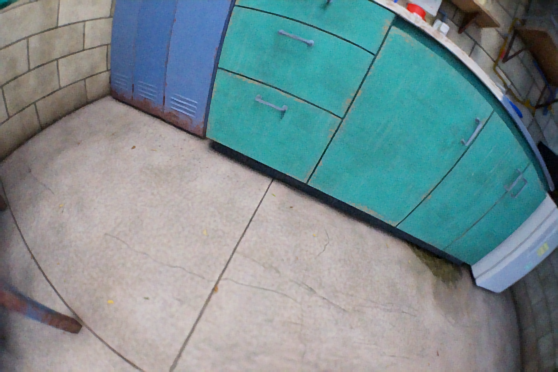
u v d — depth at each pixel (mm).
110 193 612
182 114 964
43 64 424
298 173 883
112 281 415
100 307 341
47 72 480
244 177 942
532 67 406
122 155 762
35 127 543
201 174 862
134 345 319
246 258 656
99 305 344
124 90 972
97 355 236
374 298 674
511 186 509
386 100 596
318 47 563
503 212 617
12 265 196
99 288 378
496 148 501
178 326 416
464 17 525
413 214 821
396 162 712
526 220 605
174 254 570
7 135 338
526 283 786
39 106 523
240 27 579
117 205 594
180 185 777
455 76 449
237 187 882
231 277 588
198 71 797
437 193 719
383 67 536
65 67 593
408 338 551
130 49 788
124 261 477
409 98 562
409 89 545
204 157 948
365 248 862
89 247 441
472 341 532
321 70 608
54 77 548
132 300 409
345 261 775
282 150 839
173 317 429
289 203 918
